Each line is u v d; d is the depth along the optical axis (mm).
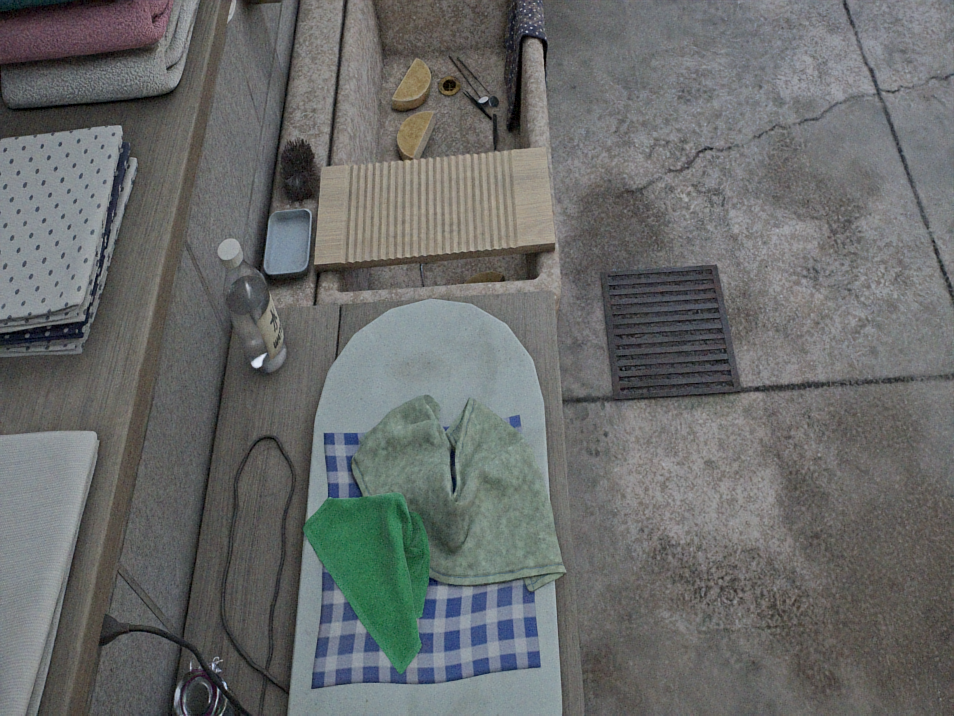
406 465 1139
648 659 1852
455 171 1563
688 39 2858
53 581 488
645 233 2447
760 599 1908
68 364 581
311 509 1131
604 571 1954
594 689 1824
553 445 1202
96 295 607
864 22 2869
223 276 1303
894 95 2690
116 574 919
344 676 1020
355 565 1087
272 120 1617
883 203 2470
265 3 1474
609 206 2503
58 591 489
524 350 1245
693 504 2027
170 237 638
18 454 534
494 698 1002
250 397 1260
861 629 1866
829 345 2235
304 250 1498
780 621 1882
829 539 1972
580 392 2192
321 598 1070
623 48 2848
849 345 2233
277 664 1064
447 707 999
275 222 1525
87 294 576
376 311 1330
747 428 2123
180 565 1094
